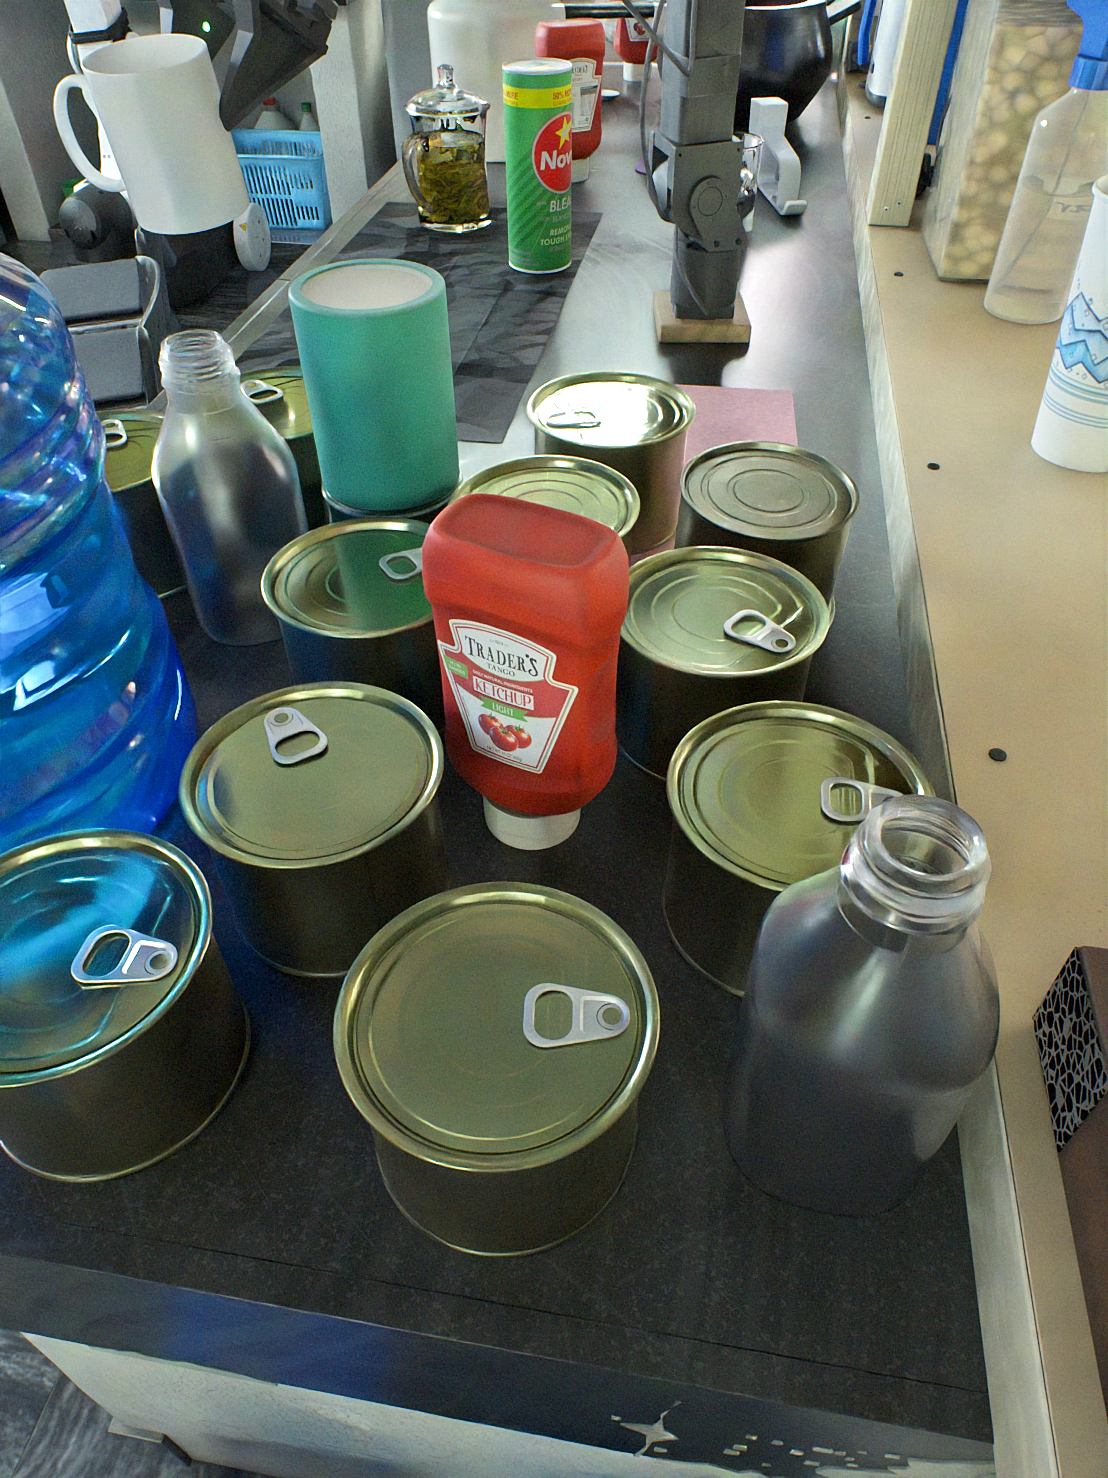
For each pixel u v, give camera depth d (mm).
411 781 419
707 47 777
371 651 495
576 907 368
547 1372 346
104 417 652
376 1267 355
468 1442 755
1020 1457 296
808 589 512
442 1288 350
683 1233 363
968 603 553
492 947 360
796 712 447
